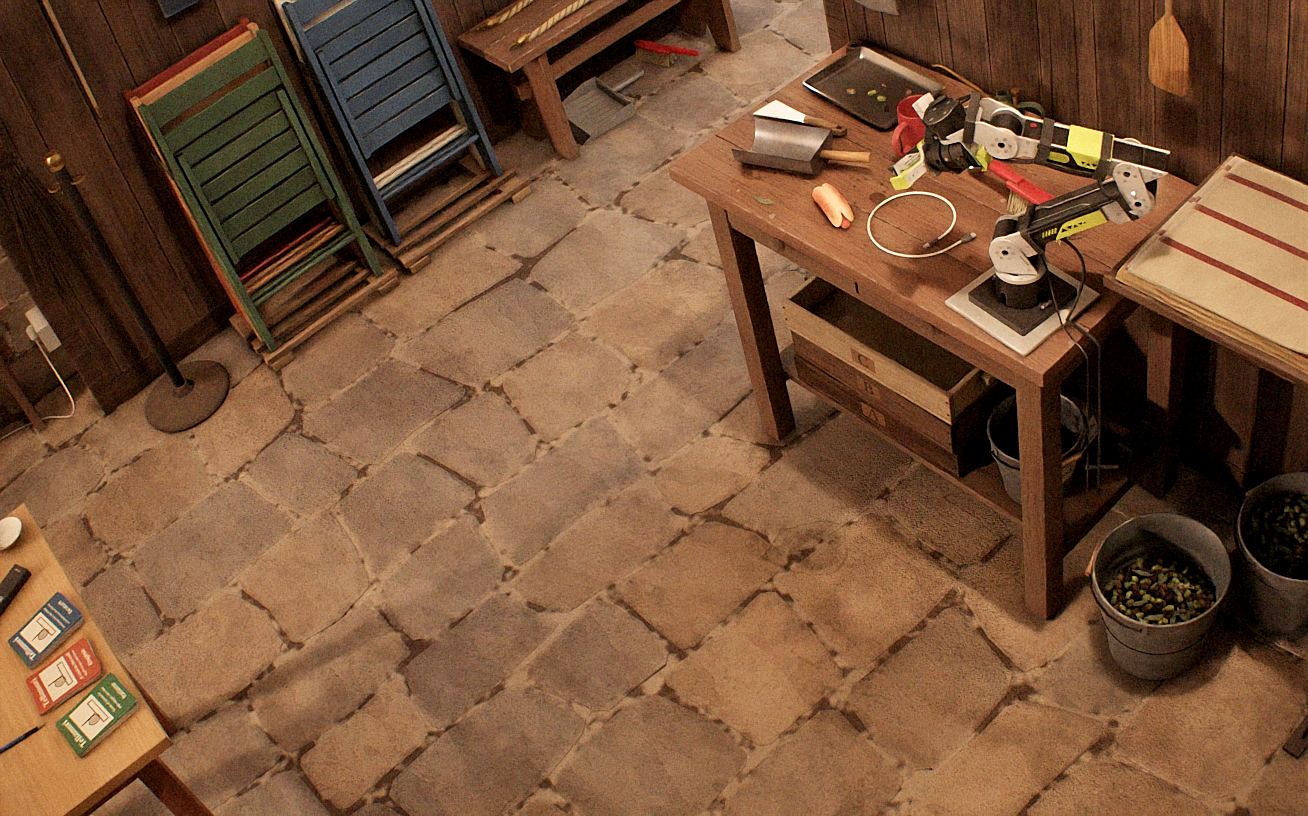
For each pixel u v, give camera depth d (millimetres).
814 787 2811
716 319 3905
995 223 2463
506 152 4690
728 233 3090
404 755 3040
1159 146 2709
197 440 3942
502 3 4515
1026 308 2479
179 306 4143
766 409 3477
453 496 3602
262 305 4344
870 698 2945
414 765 3015
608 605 3258
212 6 3817
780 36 4904
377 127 4284
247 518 3673
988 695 2891
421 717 3114
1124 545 2865
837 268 2723
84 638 2457
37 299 3786
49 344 3864
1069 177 2758
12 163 3483
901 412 3098
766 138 3008
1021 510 2984
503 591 3348
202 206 3823
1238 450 3043
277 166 3957
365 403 3919
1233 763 2642
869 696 2949
